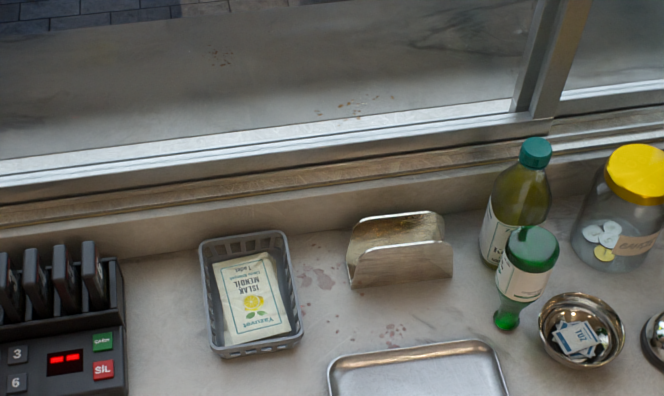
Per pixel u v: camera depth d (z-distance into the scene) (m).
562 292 1.018
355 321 0.986
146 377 0.934
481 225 1.080
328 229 1.067
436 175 1.030
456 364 0.949
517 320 0.989
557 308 0.979
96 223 0.971
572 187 1.097
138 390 0.924
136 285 1.010
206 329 0.975
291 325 0.976
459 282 1.024
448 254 0.983
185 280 1.017
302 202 1.011
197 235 1.023
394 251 0.959
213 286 1.007
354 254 1.032
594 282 1.029
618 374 0.950
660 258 1.054
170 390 0.925
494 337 0.977
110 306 0.928
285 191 1.008
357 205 1.037
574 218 1.091
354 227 0.985
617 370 0.953
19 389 0.885
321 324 0.982
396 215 0.980
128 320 0.980
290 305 0.987
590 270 1.040
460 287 1.019
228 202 0.995
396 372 0.941
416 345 0.950
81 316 0.919
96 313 0.922
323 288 1.014
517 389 0.935
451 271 1.015
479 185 1.053
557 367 0.954
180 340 0.965
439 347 0.953
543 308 0.956
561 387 0.938
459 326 0.985
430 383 0.933
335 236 1.064
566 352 0.947
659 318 0.955
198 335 0.969
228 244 1.017
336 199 1.019
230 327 0.956
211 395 0.922
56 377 0.899
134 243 1.012
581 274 1.036
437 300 1.007
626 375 0.950
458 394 0.926
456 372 0.943
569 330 0.963
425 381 0.935
